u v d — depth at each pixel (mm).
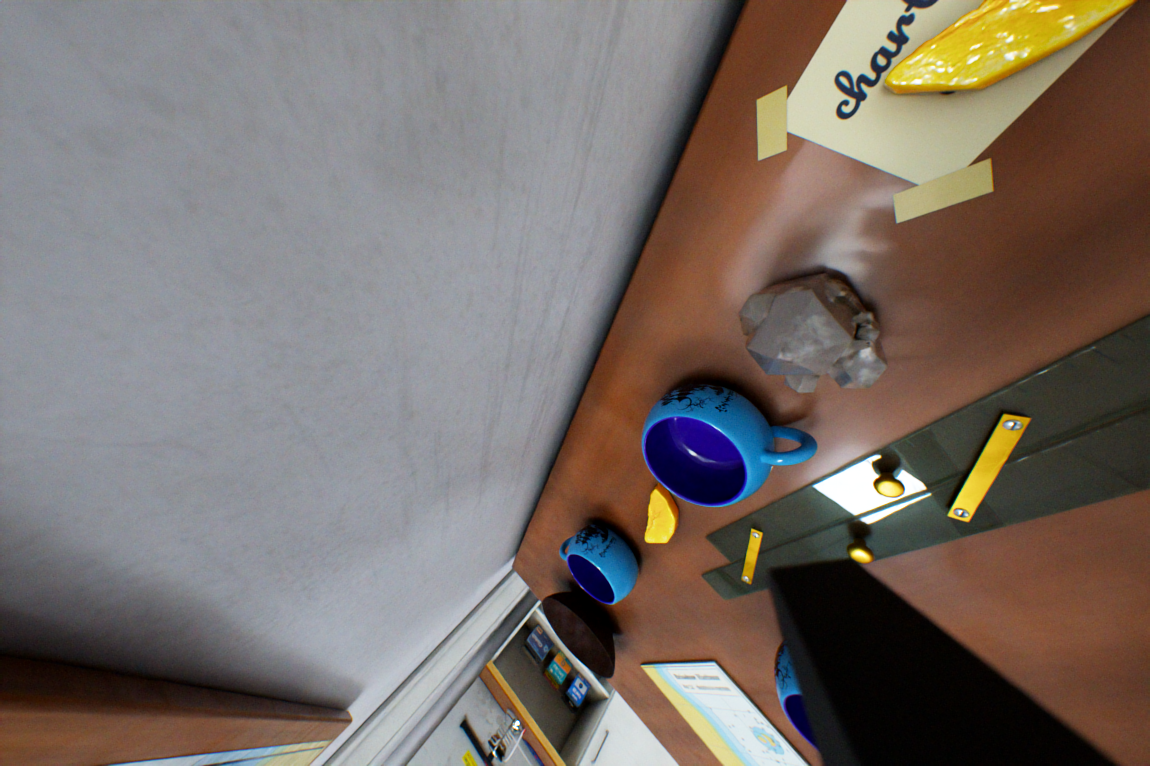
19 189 67
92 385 91
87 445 98
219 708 205
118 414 99
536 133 149
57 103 64
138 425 104
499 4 109
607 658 600
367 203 115
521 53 124
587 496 481
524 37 121
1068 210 145
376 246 126
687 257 258
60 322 81
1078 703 209
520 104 135
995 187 155
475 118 125
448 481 296
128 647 150
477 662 2141
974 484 196
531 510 659
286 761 363
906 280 185
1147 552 168
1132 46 123
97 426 97
